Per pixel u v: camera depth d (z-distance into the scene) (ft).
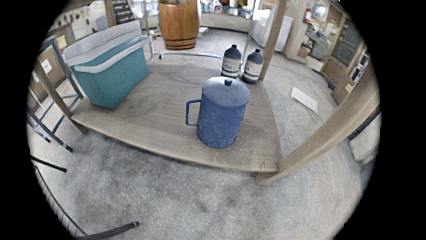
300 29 4.501
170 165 1.603
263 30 6.007
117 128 1.275
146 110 1.508
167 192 1.338
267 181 1.256
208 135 1.091
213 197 1.333
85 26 6.240
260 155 1.151
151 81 1.997
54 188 0.809
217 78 1.000
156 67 2.399
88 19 6.008
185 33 4.306
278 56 5.981
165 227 1.015
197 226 1.063
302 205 1.119
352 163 1.392
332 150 1.736
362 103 0.247
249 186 1.429
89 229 0.679
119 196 1.178
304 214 1.010
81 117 1.335
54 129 1.028
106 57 1.083
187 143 1.222
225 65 1.917
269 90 3.072
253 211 1.182
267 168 1.049
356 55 2.174
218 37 7.636
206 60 4.155
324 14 6.327
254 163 1.091
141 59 1.845
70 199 0.853
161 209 1.172
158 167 1.563
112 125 1.298
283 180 1.449
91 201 0.992
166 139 1.237
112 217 0.944
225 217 1.149
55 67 2.744
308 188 1.289
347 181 1.142
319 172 1.446
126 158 1.587
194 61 4.040
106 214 0.945
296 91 3.104
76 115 1.353
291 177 1.467
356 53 2.137
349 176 1.200
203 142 1.219
